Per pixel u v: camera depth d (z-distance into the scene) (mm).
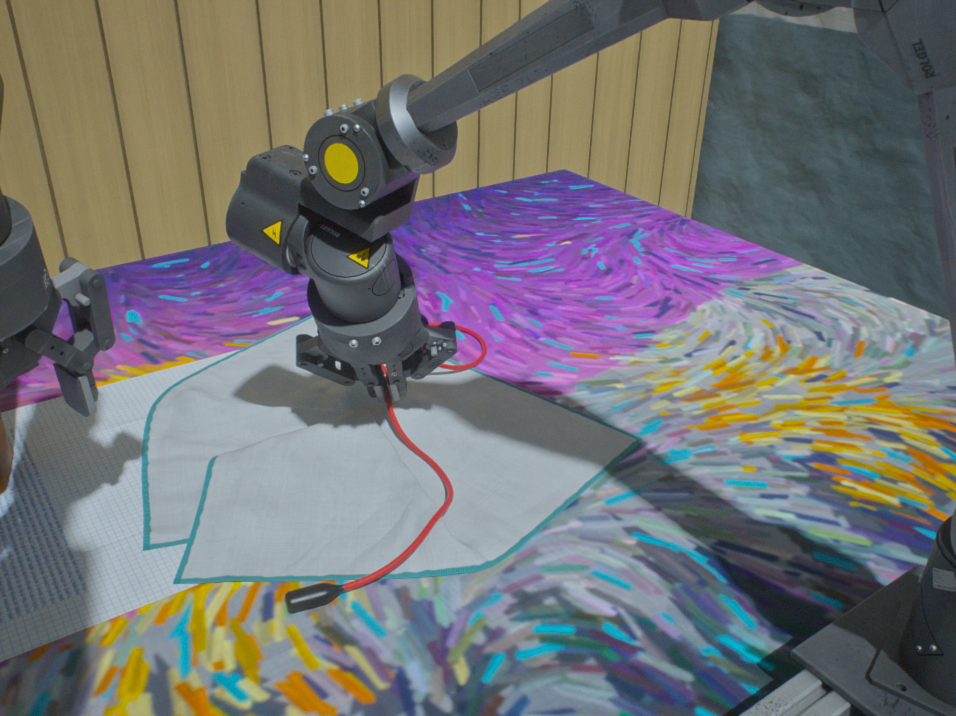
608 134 1815
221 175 1330
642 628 584
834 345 926
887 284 1771
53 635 571
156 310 969
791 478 728
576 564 635
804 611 601
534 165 1720
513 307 990
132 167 1244
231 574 617
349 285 570
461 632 578
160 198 1286
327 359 712
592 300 1009
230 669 550
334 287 575
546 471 728
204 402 778
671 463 742
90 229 1241
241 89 1298
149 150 1250
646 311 987
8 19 1085
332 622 584
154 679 543
